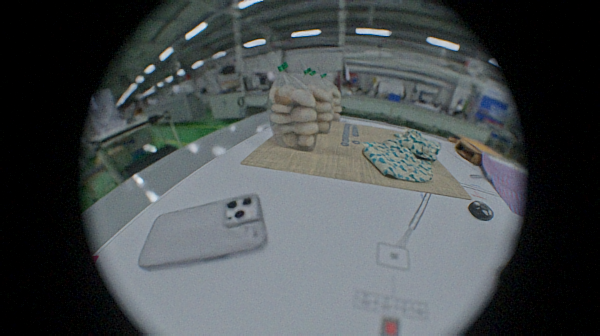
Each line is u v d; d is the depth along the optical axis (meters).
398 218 0.147
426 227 0.132
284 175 0.220
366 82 7.579
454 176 0.216
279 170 0.232
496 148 2.428
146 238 0.113
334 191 0.190
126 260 0.085
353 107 2.684
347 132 0.390
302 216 0.156
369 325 0.068
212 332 0.061
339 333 0.066
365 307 0.079
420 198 0.172
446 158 0.283
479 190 0.176
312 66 8.178
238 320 0.072
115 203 0.150
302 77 6.984
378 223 0.144
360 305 0.081
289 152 0.282
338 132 0.387
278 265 0.111
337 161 0.252
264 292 0.091
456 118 1.857
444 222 0.133
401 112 2.333
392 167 0.217
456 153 0.318
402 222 0.142
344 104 2.720
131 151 1.753
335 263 0.112
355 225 0.144
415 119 2.278
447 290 0.074
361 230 0.138
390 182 0.202
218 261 0.109
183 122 5.509
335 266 0.109
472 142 0.798
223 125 4.026
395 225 0.140
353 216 0.154
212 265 0.105
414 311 0.069
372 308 0.078
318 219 0.152
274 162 0.250
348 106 2.713
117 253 0.087
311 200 0.176
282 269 0.108
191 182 0.205
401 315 0.069
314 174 0.220
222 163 0.254
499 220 0.115
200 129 3.918
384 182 0.202
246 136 0.375
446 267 0.091
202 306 0.075
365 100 2.504
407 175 0.208
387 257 0.111
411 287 0.085
